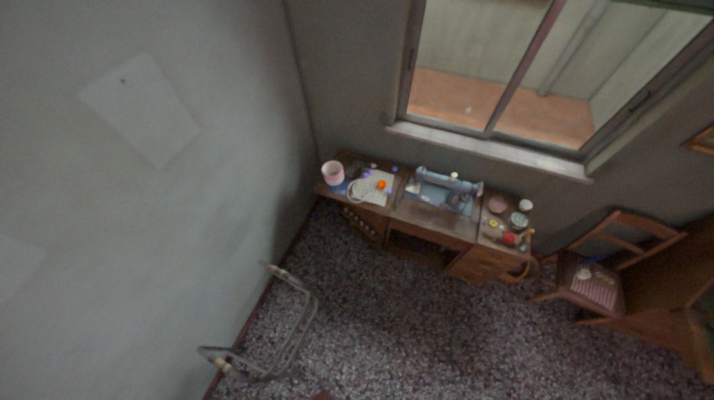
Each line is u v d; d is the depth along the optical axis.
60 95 0.607
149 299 1.027
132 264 0.915
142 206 0.887
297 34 1.349
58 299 0.728
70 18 0.582
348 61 1.370
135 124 0.786
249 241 1.602
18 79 0.536
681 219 1.393
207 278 1.329
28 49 0.536
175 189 0.991
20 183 0.587
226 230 1.359
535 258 2.209
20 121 0.558
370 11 1.129
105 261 0.823
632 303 1.564
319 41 1.337
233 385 1.722
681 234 1.364
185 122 0.945
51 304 0.715
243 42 1.084
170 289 1.116
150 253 0.971
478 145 1.540
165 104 0.855
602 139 1.333
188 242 1.134
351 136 1.851
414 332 1.897
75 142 0.661
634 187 1.345
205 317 1.410
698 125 1.012
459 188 1.489
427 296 2.041
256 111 1.297
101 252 0.803
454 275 2.001
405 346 1.847
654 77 1.050
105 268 0.829
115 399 1.009
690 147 1.076
